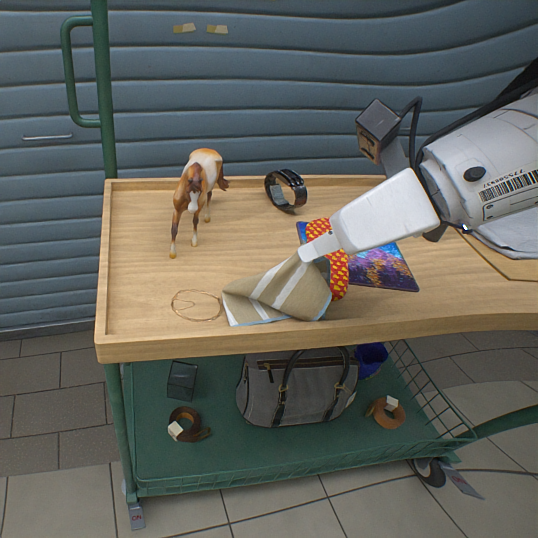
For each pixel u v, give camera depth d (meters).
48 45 0.746
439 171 0.290
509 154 0.259
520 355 1.364
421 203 0.250
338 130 1.027
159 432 0.944
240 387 0.972
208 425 0.963
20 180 0.942
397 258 0.543
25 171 0.928
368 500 0.955
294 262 0.387
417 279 0.511
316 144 1.045
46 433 1.082
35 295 1.235
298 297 0.404
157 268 0.509
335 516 0.924
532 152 0.255
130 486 0.787
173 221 0.498
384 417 0.951
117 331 0.421
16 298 1.225
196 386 1.050
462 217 0.299
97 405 1.159
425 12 0.860
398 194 0.253
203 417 0.980
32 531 0.875
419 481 0.999
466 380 1.261
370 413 0.960
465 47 0.940
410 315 0.426
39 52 0.752
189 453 0.905
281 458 0.899
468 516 0.961
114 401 0.509
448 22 0.885
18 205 0.989
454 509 0.965
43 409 1.140
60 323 1.333
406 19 0.855
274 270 0.400
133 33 0.763
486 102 1.063
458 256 0.558
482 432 0.832
